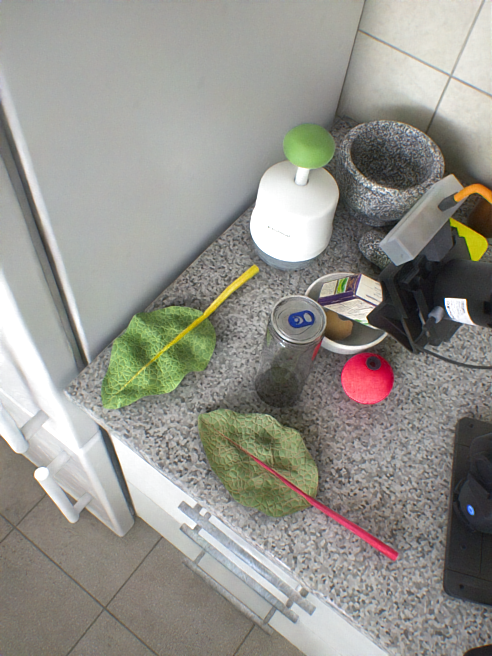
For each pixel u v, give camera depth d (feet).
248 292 2.583
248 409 2.317
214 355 2.422
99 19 1.424
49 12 1.295
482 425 2.310
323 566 2.052
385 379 2.222
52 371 2.230
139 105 1.743
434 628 1.979
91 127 1.624
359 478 2.212
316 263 2.684
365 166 2.854
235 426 2.259
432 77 2.729
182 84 1.861
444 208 1.664
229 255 2.674
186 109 1.961
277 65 2.312
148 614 4.640
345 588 2.022
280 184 2.380
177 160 2.101
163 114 1.869
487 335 2.557
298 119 2.797
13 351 2.164
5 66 1.281
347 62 2.894
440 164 2.606
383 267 2.630
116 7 1.447
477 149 2.840
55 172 1.608
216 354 2.425
